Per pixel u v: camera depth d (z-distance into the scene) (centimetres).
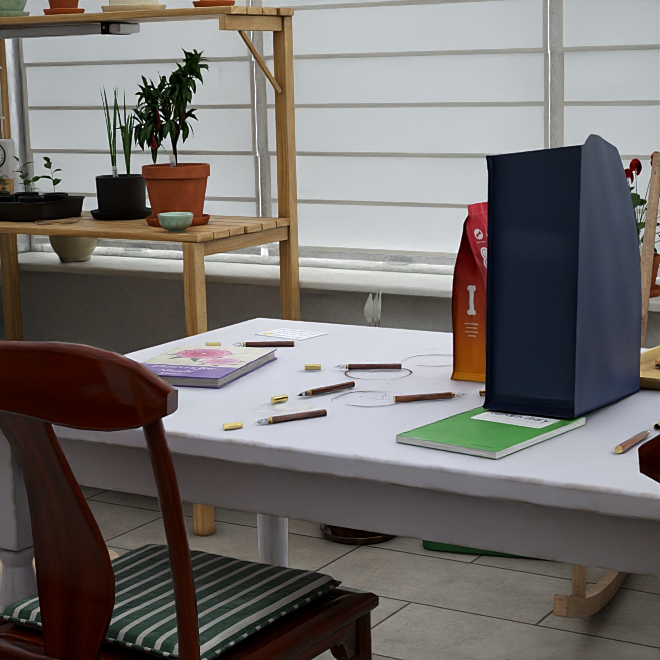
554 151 189.0
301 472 189.9
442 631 316.2
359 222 426.6
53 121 478.4
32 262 467.0
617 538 168.6
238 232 386.5
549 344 191.4
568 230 189.1
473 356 219.5
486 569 354.3
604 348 196.6
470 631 315.8
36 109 481.1
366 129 419.5
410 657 302.7
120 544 379.7
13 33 425.2
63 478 180.9
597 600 319.2
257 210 444.1
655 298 367.1
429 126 409.1
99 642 186.3
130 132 417.6
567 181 188.5
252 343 251.4
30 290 479.6
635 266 206.4
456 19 398.8
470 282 218.3
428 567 356.7
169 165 402.8
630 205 206.8
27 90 482.0
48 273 474.4
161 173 386.8
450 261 413.0
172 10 385.3
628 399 206.1
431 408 203.6
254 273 429.5
